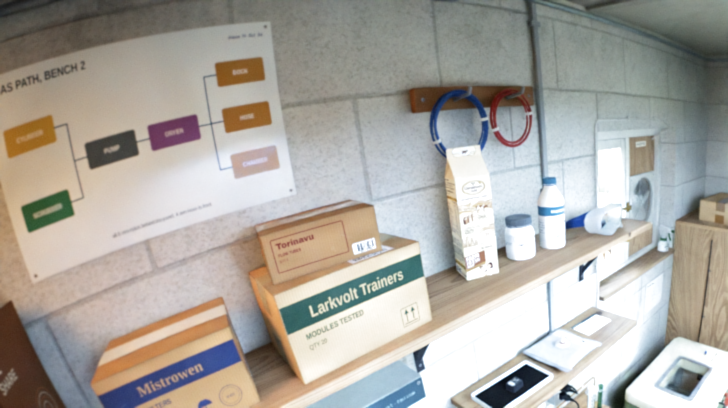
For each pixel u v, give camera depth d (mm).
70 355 396
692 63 1622
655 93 1407
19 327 315
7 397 249
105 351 396
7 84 245
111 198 405
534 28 874
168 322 466
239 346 510
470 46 779
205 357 418
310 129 604
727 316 1768
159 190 456
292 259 495
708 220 1754
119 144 394
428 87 721
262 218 588
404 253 593
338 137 644
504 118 904
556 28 943
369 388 752
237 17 457
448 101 761
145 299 476
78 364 408
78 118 339
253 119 530
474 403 979
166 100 425
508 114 910
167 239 484
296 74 557
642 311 1763
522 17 854
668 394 1491
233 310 587
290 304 477
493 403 961
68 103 321
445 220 863
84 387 418
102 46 330
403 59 684
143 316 478
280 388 512
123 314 453
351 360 566
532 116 968
